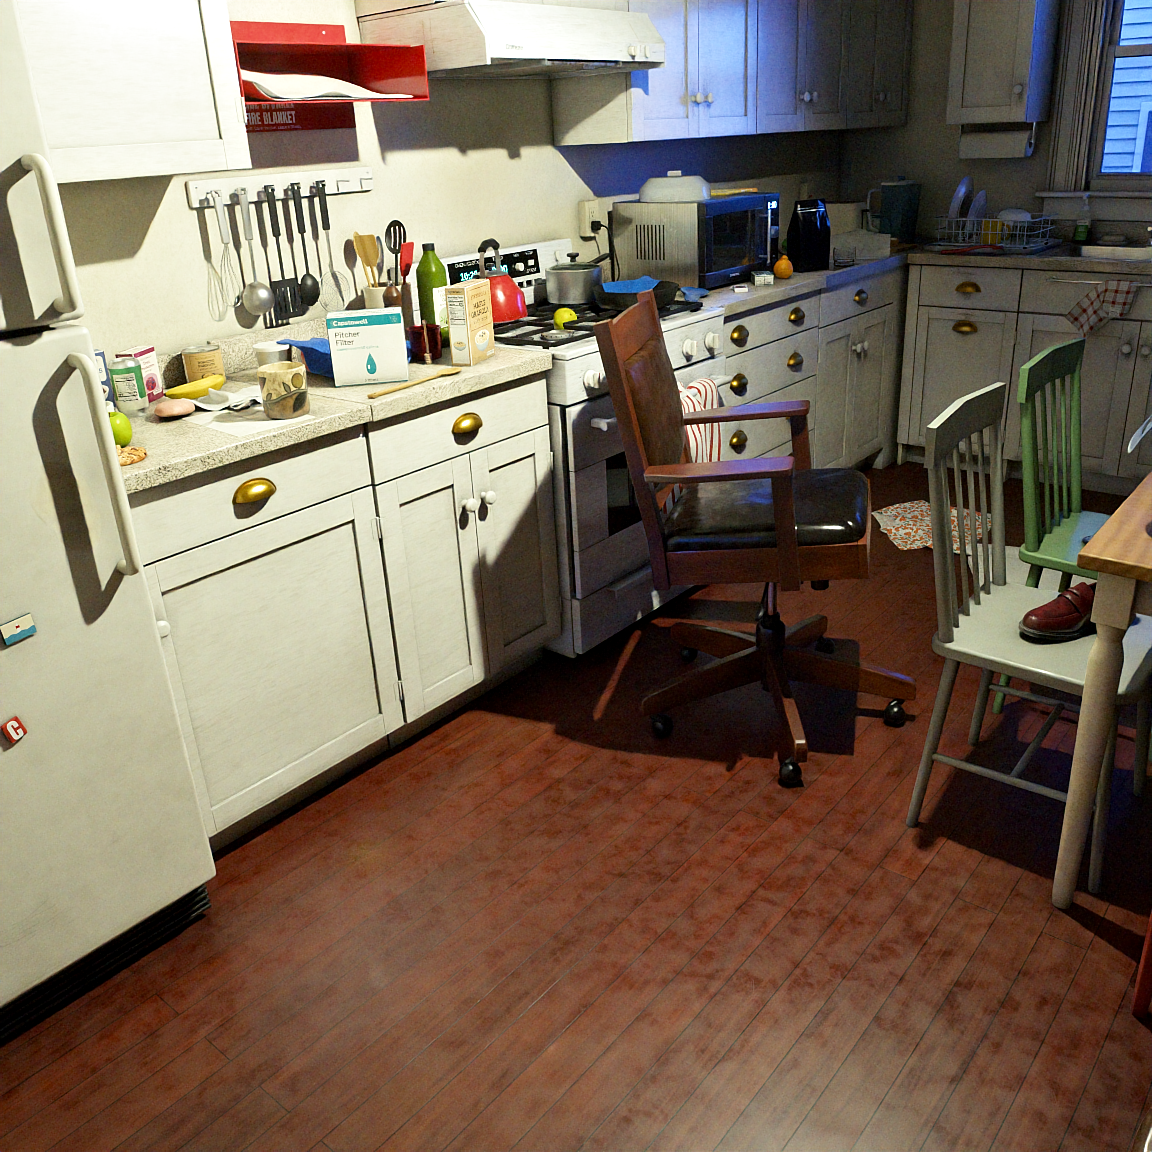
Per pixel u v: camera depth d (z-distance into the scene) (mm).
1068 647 2011
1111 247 4083
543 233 3387
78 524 1643
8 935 1700
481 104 3058
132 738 1804
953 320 4173
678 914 2021
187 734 2058
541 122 3267
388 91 2608
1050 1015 1739
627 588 2987
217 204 2418
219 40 2066
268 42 2223
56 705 1681
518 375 2539
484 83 3049
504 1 2524
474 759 2565
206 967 1948
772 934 1956
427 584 2498
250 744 2196
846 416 4105
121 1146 1594
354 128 2734
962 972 1841
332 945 1988
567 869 2162
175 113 2038
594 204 3501
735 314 3298
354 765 2547
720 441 3094
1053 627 2021
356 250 2765
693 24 3245
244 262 2573
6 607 1583
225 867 2222
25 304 1508
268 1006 1851
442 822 2334
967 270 4062
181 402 2172
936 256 4101
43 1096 1687
